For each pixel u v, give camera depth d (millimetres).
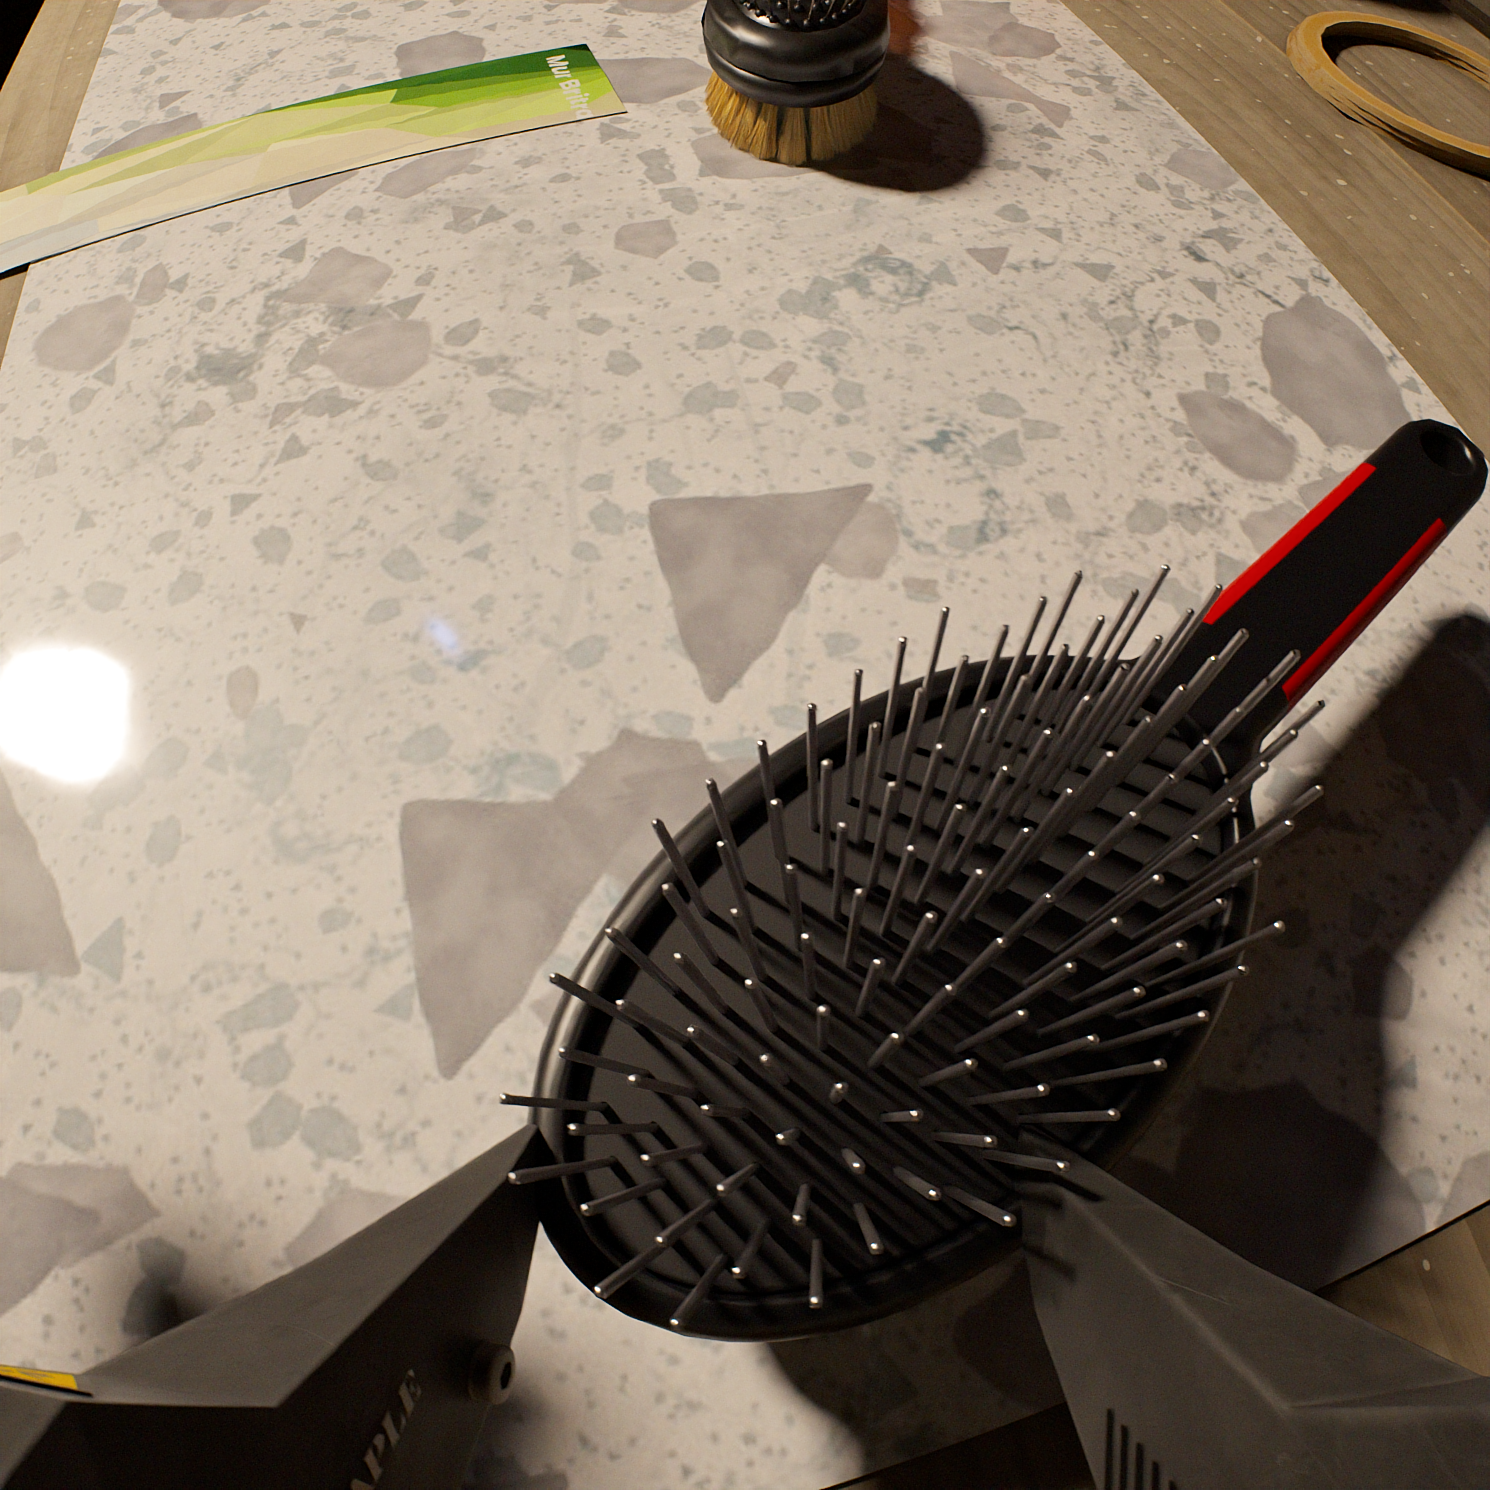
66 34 352
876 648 205
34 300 257
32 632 201
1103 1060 124
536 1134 115
